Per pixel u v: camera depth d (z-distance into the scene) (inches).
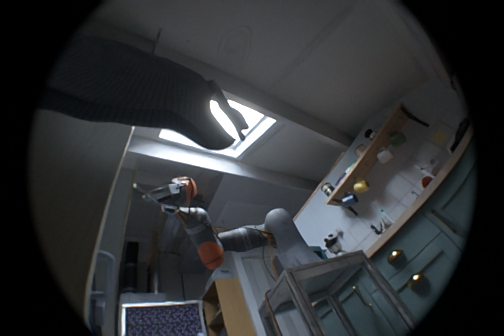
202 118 12.22
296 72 48.39
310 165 95.69
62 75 8.88
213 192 100.35
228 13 35.10
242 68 46.69
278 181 97.41
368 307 37.45
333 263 31.72
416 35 32.32
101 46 17.87
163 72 19.27
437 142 45.92
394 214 52.40
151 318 71.78
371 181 60.67
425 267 30.96
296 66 46.80
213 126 13.02
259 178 91.12
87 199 7.67
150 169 90.40
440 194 31.39
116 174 9.72
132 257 107.20
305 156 87.37
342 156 71.48
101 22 32.78
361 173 60.85
